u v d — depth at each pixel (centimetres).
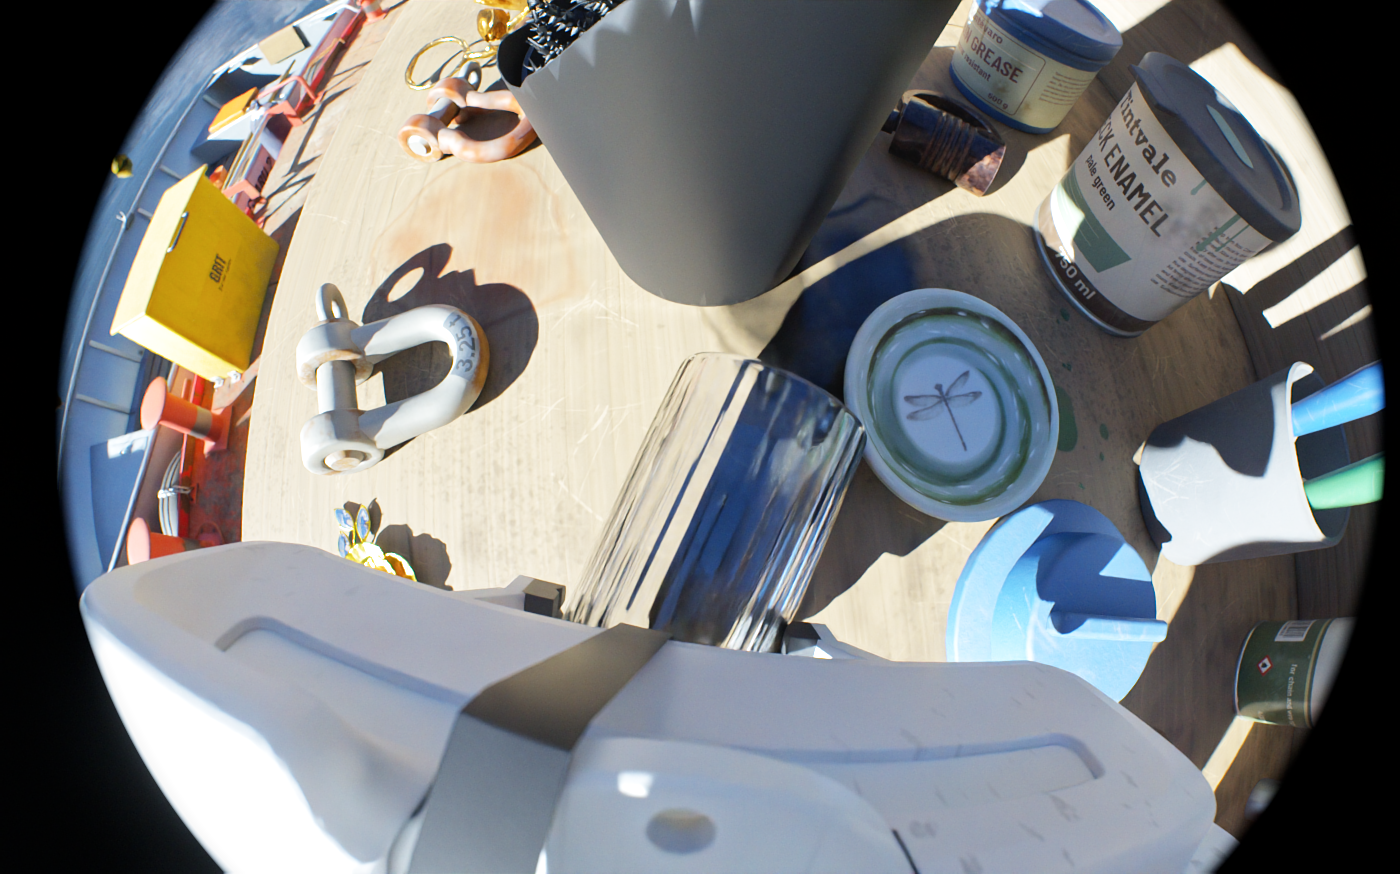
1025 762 6.2
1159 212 14.4
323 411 16.9
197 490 100.0
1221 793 14.4
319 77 150.0
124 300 68.4
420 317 19.1
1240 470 12.9
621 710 6.7
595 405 20.1
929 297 19.2
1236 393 14.5
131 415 160.2
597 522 18.9
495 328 21.0
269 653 5.1
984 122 24.3
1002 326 19.2
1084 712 7.3
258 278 113.8
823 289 21.7
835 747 6.4
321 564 8.3
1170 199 13.6
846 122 10.4
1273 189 11.0
